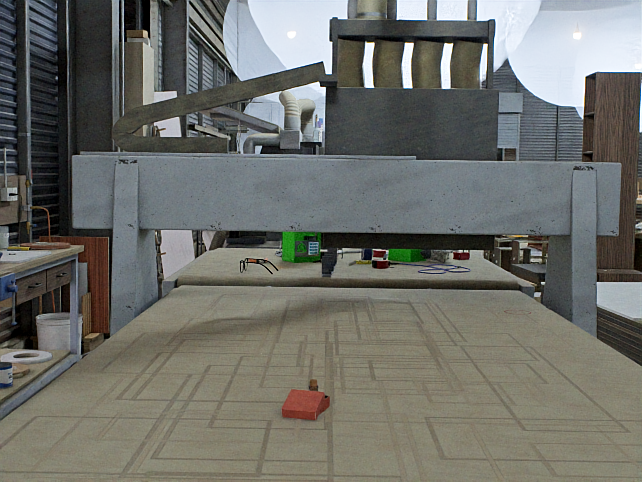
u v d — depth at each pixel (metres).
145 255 2.855
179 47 10.677
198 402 1.558
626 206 8.032
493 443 1.346
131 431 1.381
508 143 23.354
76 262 5.173
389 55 2.982
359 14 2.984
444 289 3.113
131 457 1.257
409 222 2.737
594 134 7.982
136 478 1.172
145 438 1.346
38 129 6.431
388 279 3.425
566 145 23.523
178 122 9.291
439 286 3.401
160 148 2.787
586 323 2.693
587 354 2.022
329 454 1.282
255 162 2.728
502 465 1.245
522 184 2.723
